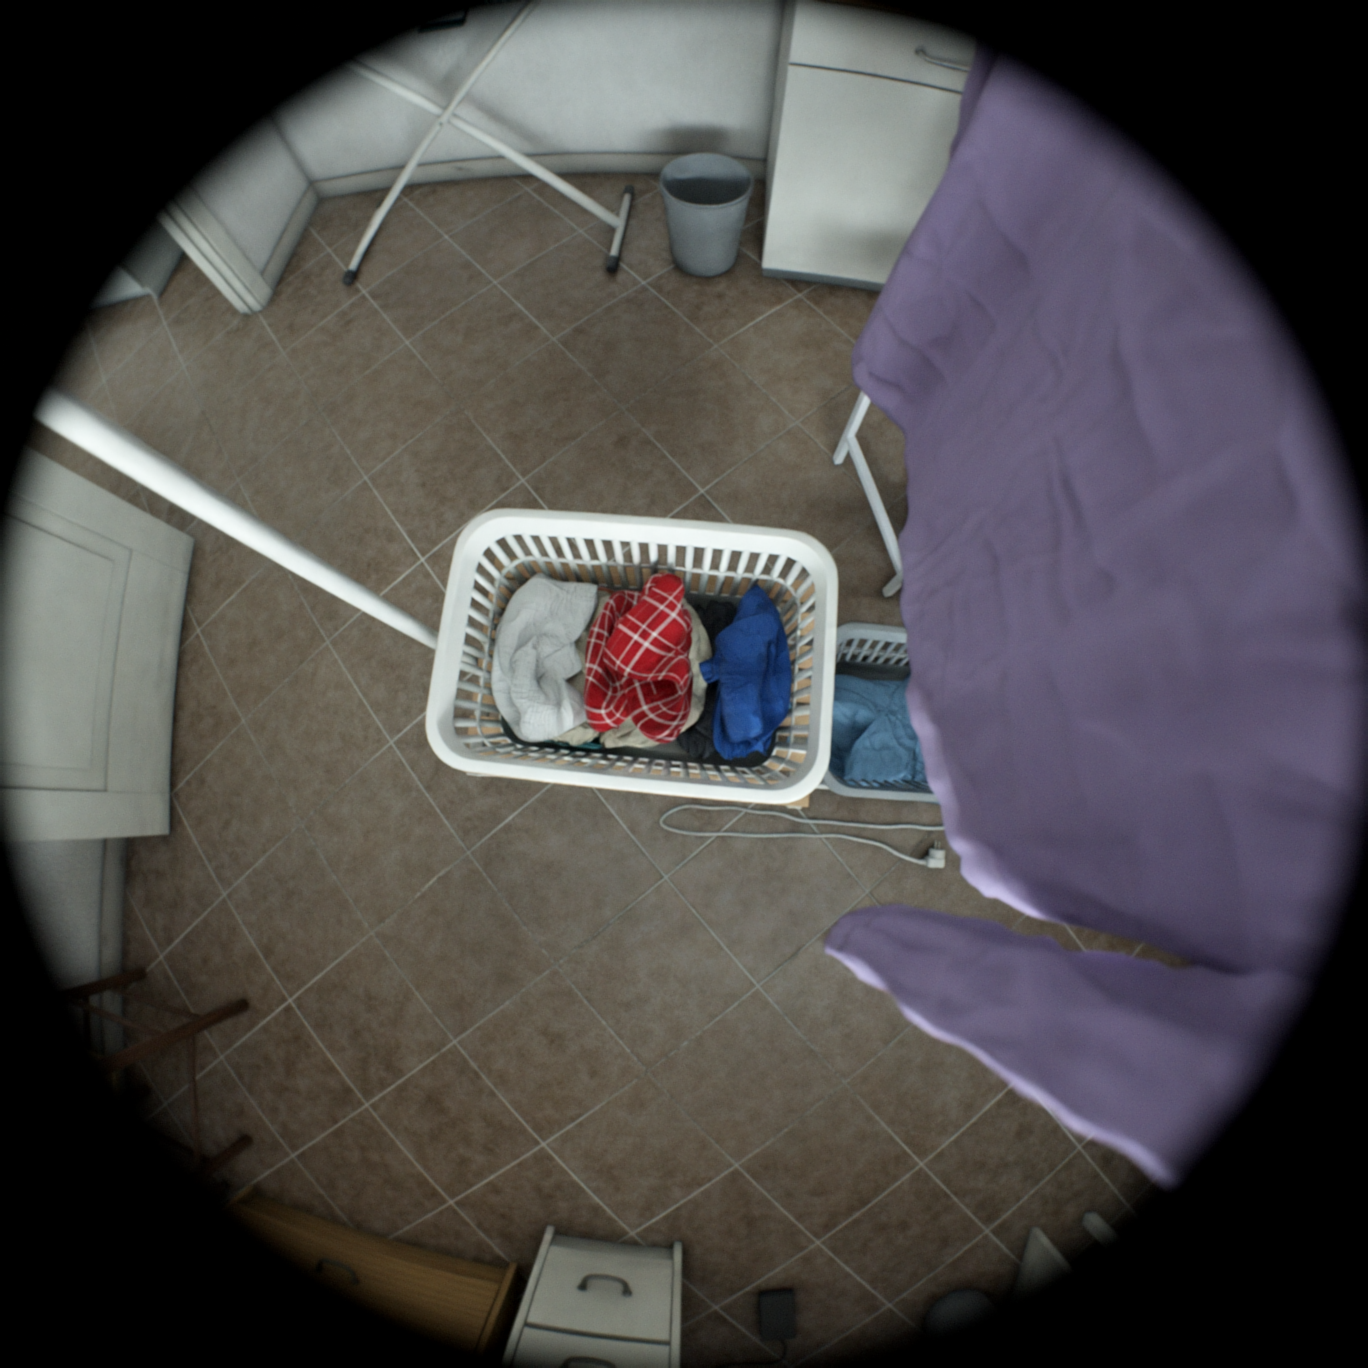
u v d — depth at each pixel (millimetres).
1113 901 217
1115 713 200
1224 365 132
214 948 1233
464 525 1409
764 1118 1175
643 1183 1147
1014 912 1246
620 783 752
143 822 1187
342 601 1380
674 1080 1192
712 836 1284
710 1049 1205
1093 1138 1138
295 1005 1213
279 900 1257
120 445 288
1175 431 160
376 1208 1122
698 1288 1092
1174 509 160
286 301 1559
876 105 921
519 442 1446
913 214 1183
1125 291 173
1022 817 288
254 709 1336
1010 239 259
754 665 858
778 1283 1092
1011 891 322
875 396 459
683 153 1548
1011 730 285
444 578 1386
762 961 1238
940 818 1286
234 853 1275
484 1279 1045
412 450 1448
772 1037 1208
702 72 1263
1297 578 111
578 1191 1143
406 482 1432
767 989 1227
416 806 1297
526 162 1319
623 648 843
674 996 1226
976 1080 1179
